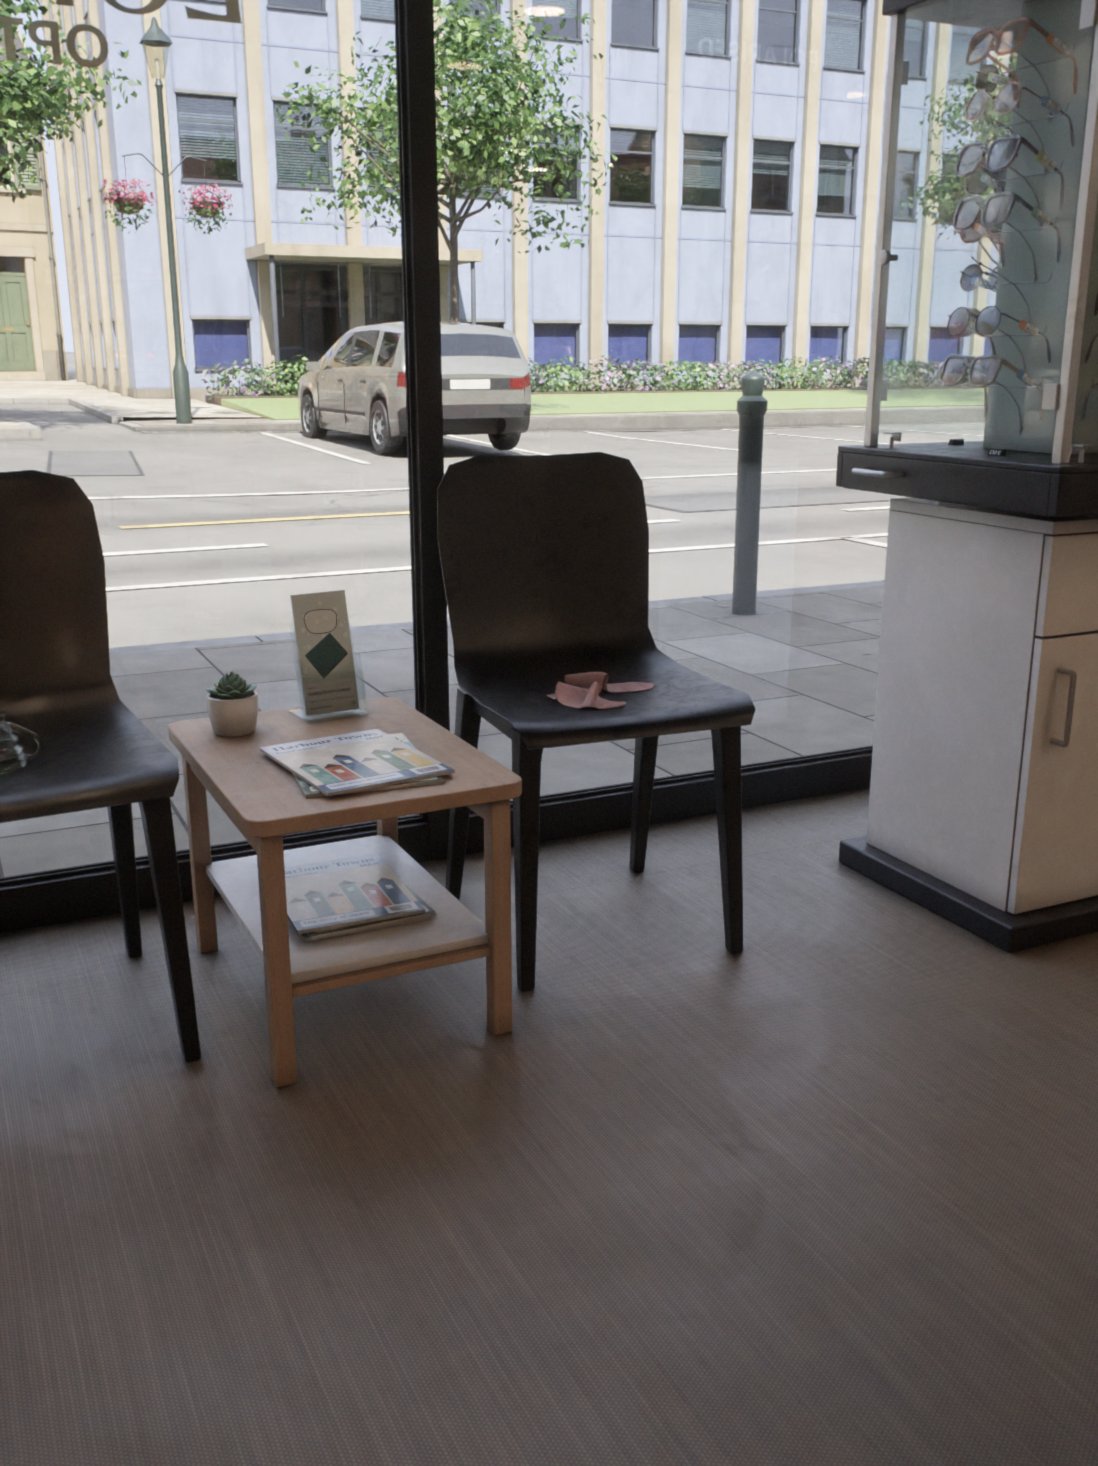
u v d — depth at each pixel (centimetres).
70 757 198.8
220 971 230.6
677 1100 190.6
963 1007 217.7
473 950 203.9
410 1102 190.1
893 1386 137.6
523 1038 207.9
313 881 221.7
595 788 298.5
